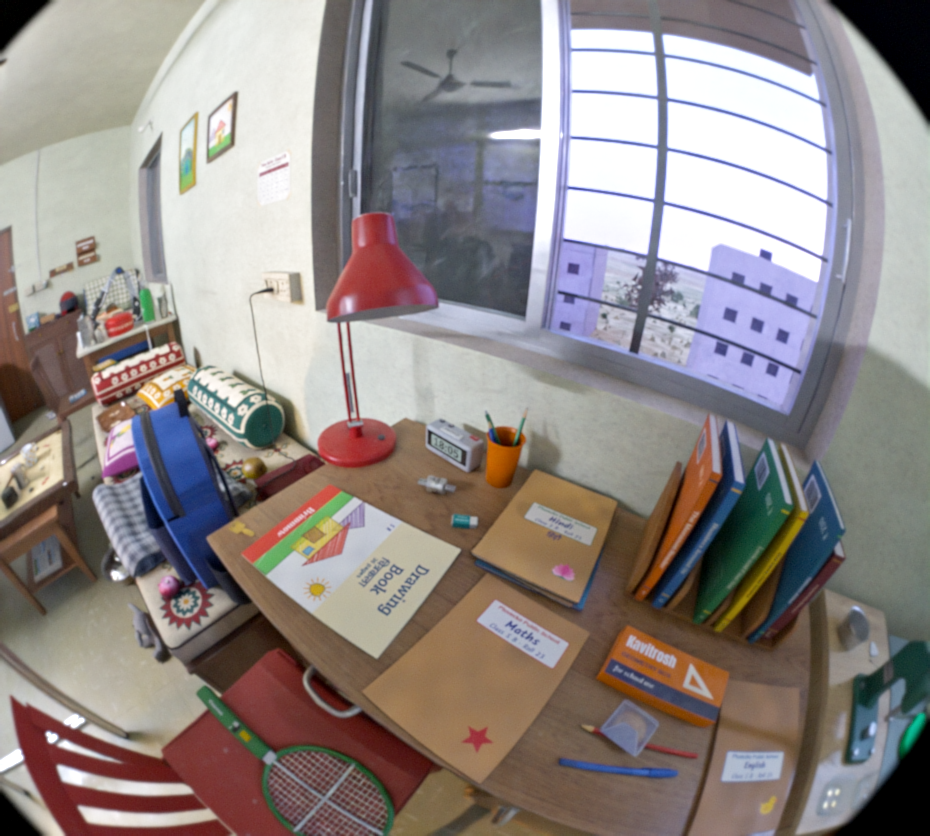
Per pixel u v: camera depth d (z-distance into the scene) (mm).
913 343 159
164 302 1826
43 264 1798
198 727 422
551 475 698
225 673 677
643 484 578
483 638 391
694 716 247
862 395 263
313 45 546
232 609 672
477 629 403
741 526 359
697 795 160
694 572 376
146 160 1751
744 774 151
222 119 872
